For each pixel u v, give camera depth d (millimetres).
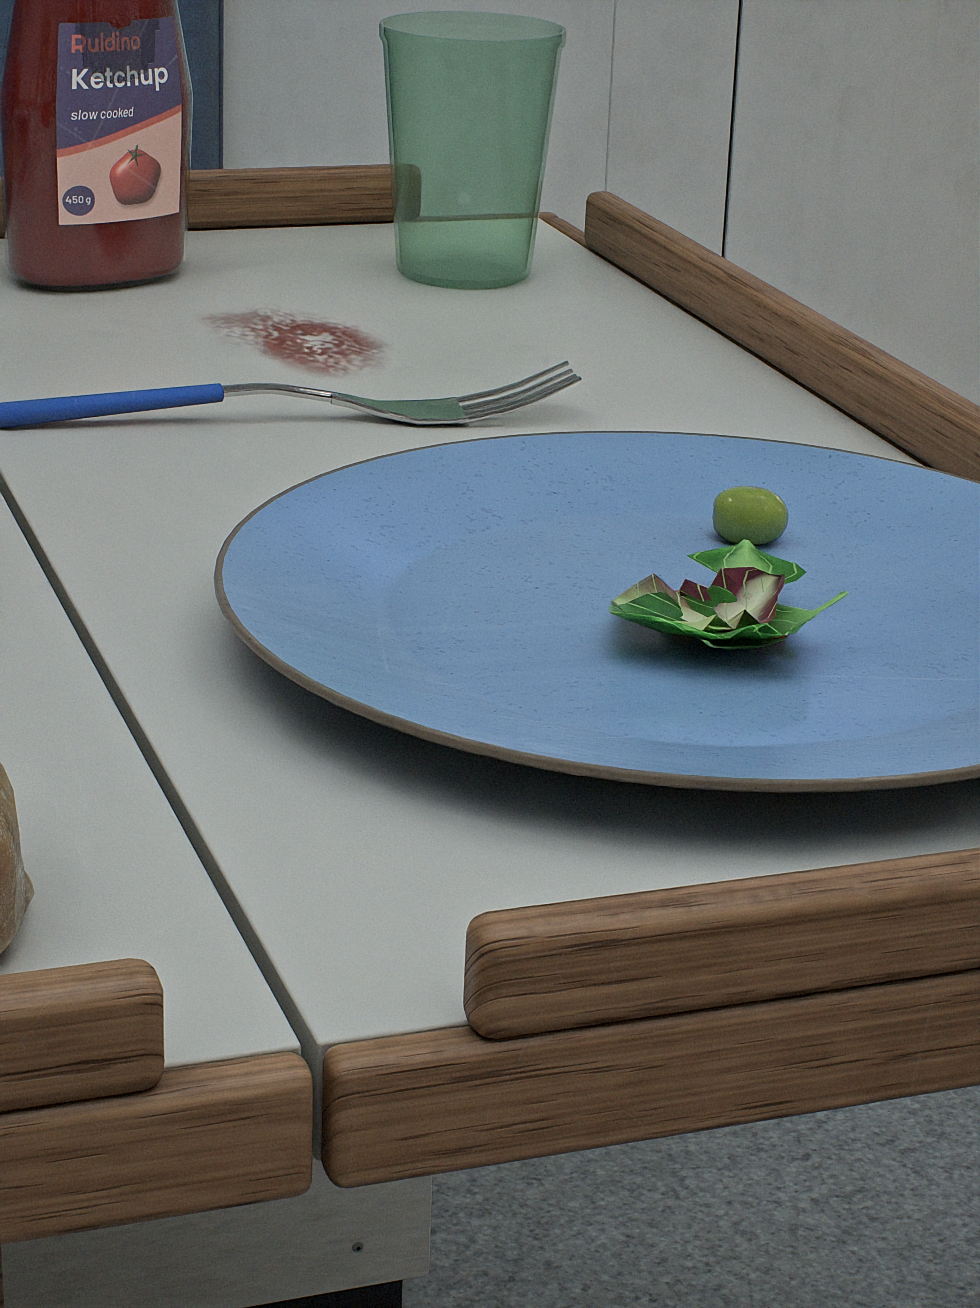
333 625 705
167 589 763
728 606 723
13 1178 505
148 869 598
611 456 840
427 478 812
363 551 762
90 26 1027
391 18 1836
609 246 1150
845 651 716
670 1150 1840
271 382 963
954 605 752
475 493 810
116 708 682
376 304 1073
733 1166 1824
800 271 2020
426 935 575
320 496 785
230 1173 521
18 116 1038
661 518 811
